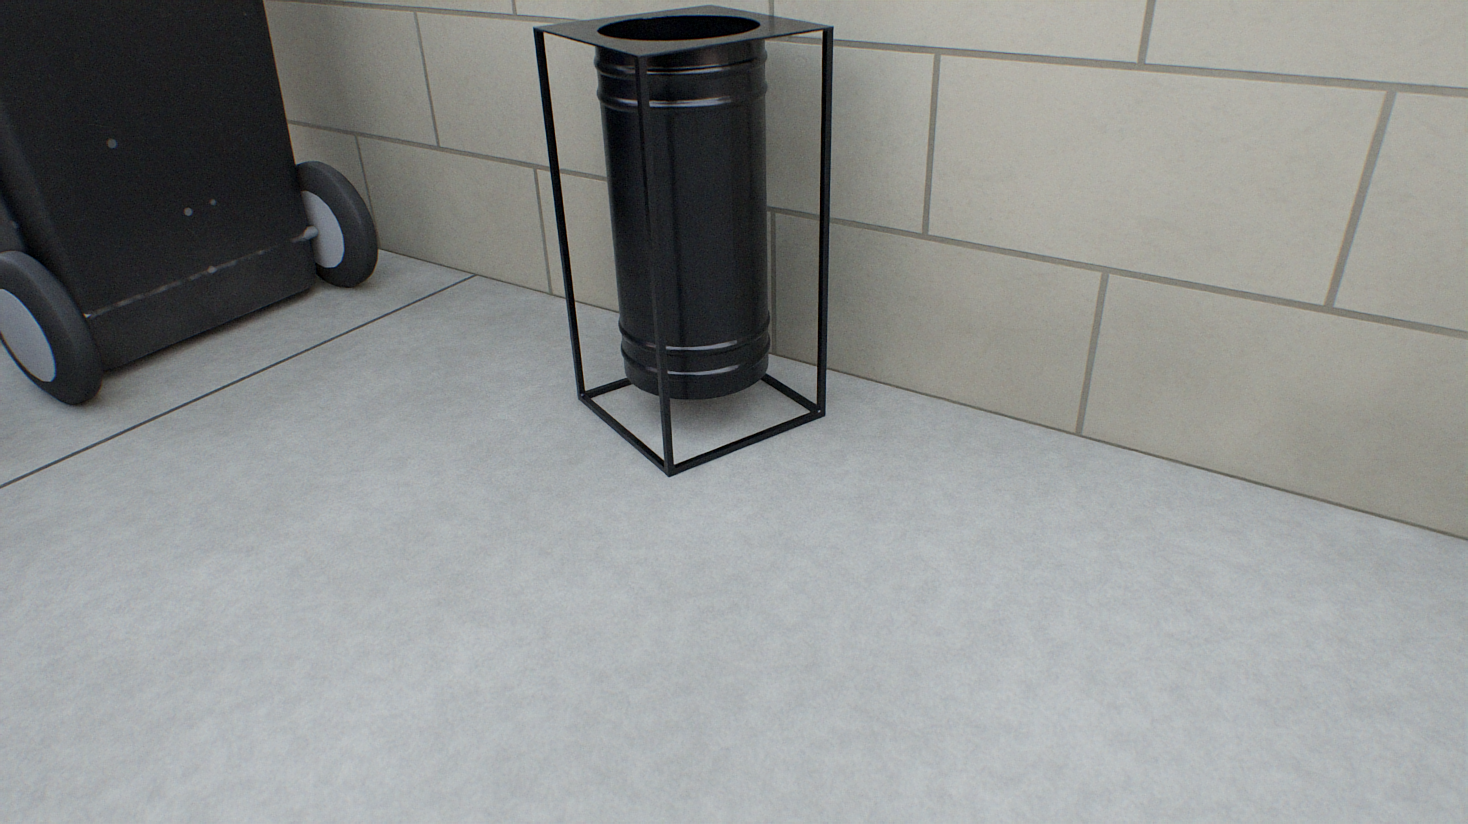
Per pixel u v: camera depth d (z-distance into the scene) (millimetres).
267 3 1612
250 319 1481
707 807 703
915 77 1048
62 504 1064
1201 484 1032
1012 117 1008
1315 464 986
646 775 729
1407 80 812
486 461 1113
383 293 1553
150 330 1334
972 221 1081
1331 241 894
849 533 977
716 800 708
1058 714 768
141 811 715
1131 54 921
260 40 1362
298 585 933
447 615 889
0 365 1369
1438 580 890
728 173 988
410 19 1440
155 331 1340
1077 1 927
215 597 921
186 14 1269
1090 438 1113
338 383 1291
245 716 791
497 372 1304
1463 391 886
